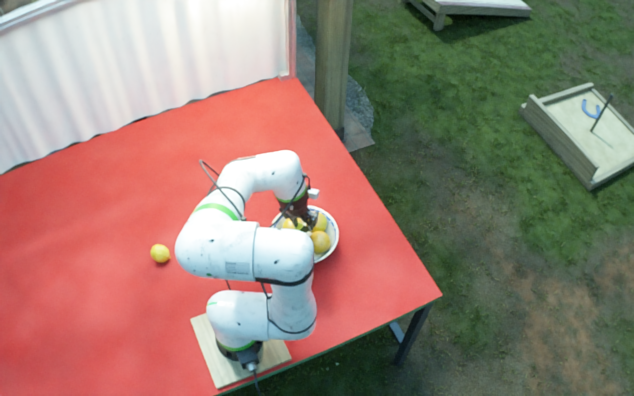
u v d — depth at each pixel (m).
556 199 2.879
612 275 2.546
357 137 3.123
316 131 2.125
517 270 2.568
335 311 1.625
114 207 1.852
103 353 1.488
